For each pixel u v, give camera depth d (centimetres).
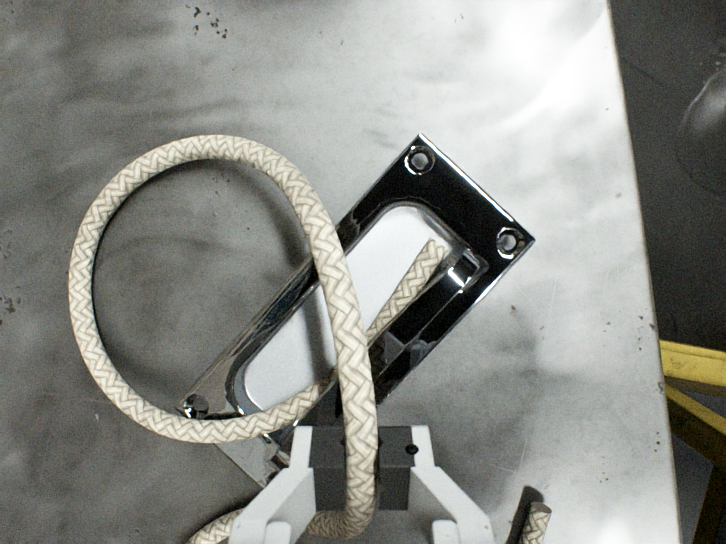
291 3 21.4
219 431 20.6
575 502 22.2
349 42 21.4
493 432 22.2
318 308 22.1
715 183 101.2
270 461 18.6
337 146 21.7
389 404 22.4
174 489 23.5
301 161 21.9
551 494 22.2
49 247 23.0
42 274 23.2
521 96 21.0
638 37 100.1
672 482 21.8
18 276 23.3
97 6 22.0
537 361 21.8
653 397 21.6
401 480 14.1
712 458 39.6
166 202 22.5
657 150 101.5
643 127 101.4
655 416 21.7
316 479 14.0
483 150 21.3
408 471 13.9
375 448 14.5
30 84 22.5
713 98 99.9
